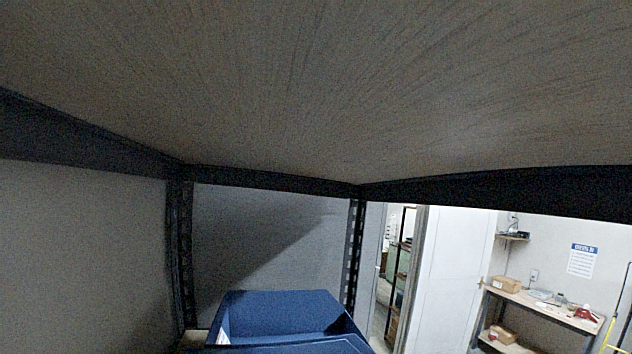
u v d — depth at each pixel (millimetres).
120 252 222
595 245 1678
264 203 535
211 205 482
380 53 66
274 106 119
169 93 93
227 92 99
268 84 93
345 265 587
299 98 108
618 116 57
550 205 165
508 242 2631
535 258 2327
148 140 193
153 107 108
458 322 2174
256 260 547
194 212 466
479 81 72
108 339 177
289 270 588
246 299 449
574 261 1879
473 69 65
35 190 80
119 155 186
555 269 2079
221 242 504
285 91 100
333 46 64
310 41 62
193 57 65
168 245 388
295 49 66
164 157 298
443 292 2041
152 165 273
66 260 122
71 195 126
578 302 1780
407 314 2058
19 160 55
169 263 393
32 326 69
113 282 203
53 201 103
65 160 103
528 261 2411
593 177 129
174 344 388
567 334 1826
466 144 147
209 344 254
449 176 265
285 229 567
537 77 58
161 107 110
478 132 122
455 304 2118
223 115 133
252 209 525
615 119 59
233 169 435
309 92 100
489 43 50
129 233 245
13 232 60
